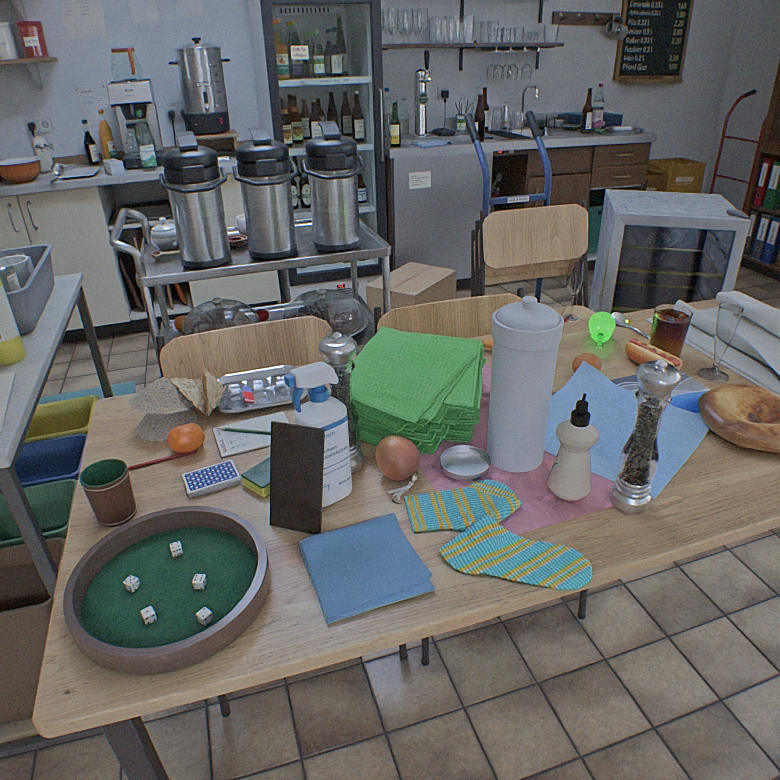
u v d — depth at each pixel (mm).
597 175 3772
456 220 3600
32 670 1234
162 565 874
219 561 880
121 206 3480
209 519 937
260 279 3469
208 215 1722
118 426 1223
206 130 3207
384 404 1089
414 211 3493
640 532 921
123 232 3637
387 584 832
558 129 3971
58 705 688
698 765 1291
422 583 836
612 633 1612
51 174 3104
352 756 1343
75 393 2206
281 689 1495
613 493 972
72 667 733
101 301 3248
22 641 1186
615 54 4056
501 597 820
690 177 4385
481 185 3541
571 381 1316
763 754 1301
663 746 1334
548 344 932
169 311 3420
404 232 3536
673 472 1044
